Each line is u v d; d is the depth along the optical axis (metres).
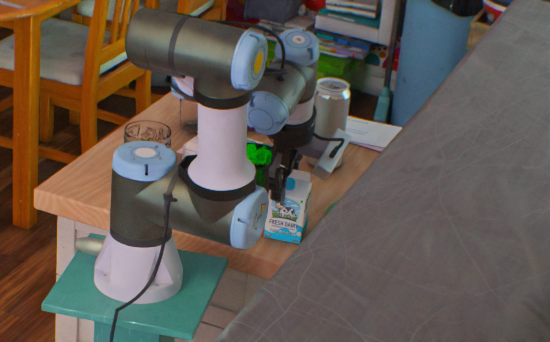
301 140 1.906
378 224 0.338
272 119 1.749
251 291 2.092
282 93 1.754
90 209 2.120
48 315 3.466
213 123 1.621
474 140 0.391
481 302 0.307
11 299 3.524
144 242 1.781
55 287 1.832
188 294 1.838
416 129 0.395
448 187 0.361
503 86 0.433
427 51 4.340
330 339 0.289
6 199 4.028
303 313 0.298
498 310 0.304
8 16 3.363
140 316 1.780
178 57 1.578
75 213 2.138
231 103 1.594
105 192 2.162
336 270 0.316
